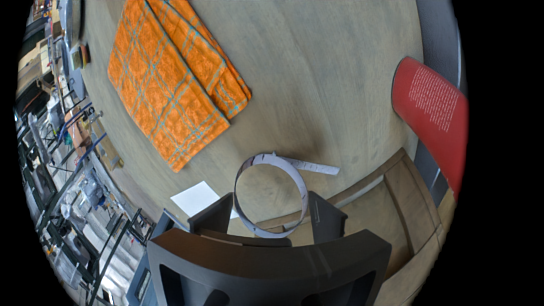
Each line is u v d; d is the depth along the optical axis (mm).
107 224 6739
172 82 135
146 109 158
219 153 182
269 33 116
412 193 66
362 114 123
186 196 251
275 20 110
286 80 129
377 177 135
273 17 109
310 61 117
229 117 148
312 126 142
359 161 147
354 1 83
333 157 152
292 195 192
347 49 103
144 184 294
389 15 71
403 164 102
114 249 2765
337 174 162
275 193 195
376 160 140
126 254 7005
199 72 130
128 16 111
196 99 137
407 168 92
